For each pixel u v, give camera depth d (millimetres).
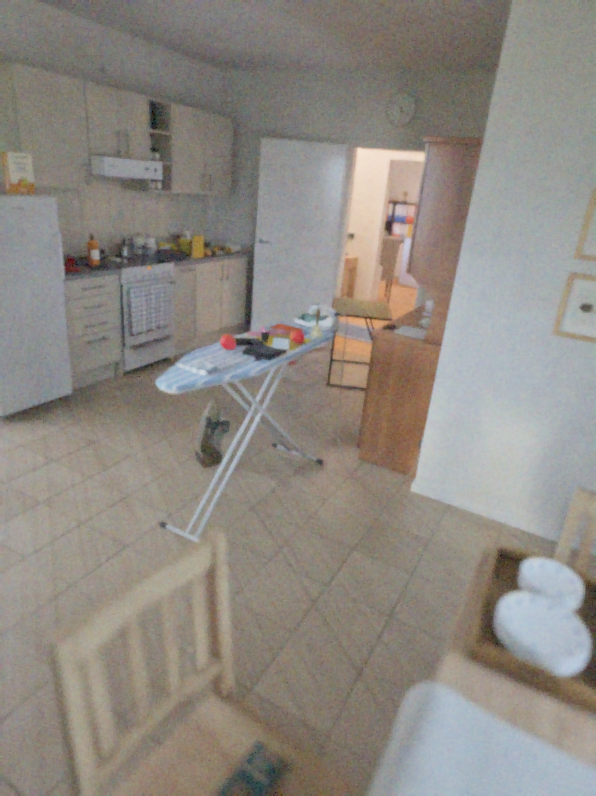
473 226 2586
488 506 2974
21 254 3311
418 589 2395
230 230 5882
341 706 1830
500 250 2559
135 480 3004
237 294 5603
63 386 3846
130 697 1792
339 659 2007
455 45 3670
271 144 5100
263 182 5244
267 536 2645
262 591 2294
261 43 4137
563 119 2291
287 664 1965
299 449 3290
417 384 3118
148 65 4571
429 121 4581
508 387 2729
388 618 2219
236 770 1150
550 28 2225
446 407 2923
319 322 3091
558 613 1223
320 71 4906
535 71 2291
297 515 2832
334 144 4960
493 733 995
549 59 2256
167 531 2611
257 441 3576
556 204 2393
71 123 3725
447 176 2728
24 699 1756
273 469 3253
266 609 2202
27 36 3646
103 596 2190
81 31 3972
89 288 3854
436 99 4507
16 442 3278
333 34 3685
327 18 3340
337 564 2500
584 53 2195
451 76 4404
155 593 1092
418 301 5072
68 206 4225
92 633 961
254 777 1126
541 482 2791
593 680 1119
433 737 962
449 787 895
